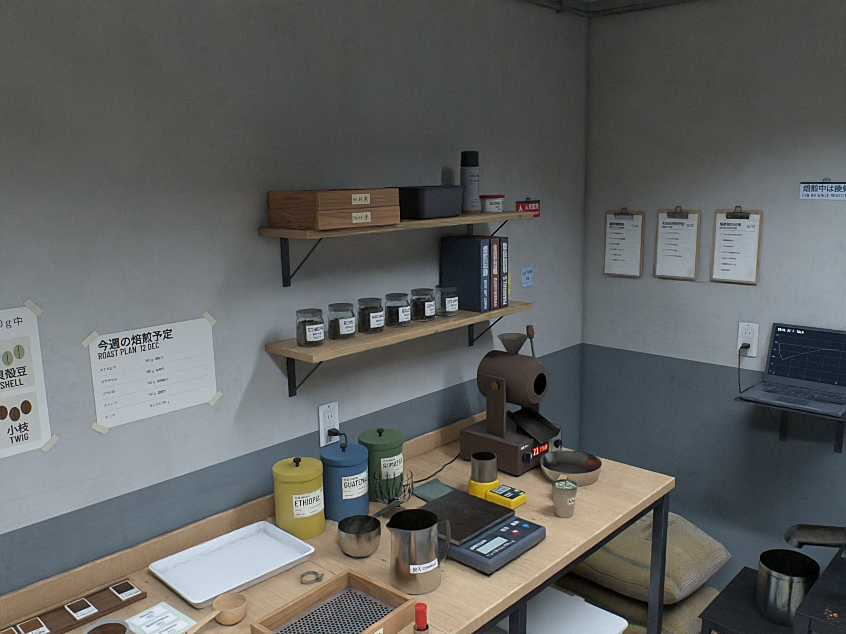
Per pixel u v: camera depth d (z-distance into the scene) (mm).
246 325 1874
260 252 1879
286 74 1873
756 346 2599
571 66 2809
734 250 2598
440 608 1546
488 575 1671
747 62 2480
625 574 2467
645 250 2840
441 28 2266
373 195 1855
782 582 2212
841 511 2486
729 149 2566
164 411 1731
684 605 2550
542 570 1688
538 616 2295
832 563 2244
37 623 1481
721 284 2657
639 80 2752
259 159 1845
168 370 1727
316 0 1913
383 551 1787
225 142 1769
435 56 2261
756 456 2662
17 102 1423
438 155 2323
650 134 2755
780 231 2491
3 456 1478
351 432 2186
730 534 2773
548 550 1777
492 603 1560
